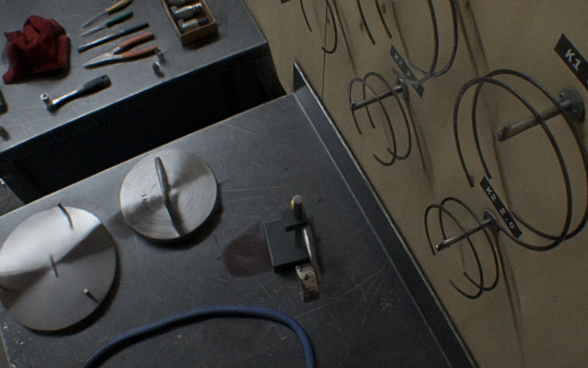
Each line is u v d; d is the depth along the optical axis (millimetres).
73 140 1302
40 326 966
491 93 541
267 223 1033
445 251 807
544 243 556
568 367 597
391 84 751
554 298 575
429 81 649
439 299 906
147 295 1009
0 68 1238
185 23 1241
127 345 969
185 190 1071
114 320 989
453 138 652
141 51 1232
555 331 598
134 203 1061
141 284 1018
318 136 1148
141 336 976
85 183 1107
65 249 1030
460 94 518
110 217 1075
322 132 1116
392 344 968
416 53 650
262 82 2069
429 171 751
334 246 1047
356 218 1071
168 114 1391
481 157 573
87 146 1345
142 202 1061
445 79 613
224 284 1017
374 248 1045
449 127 650
